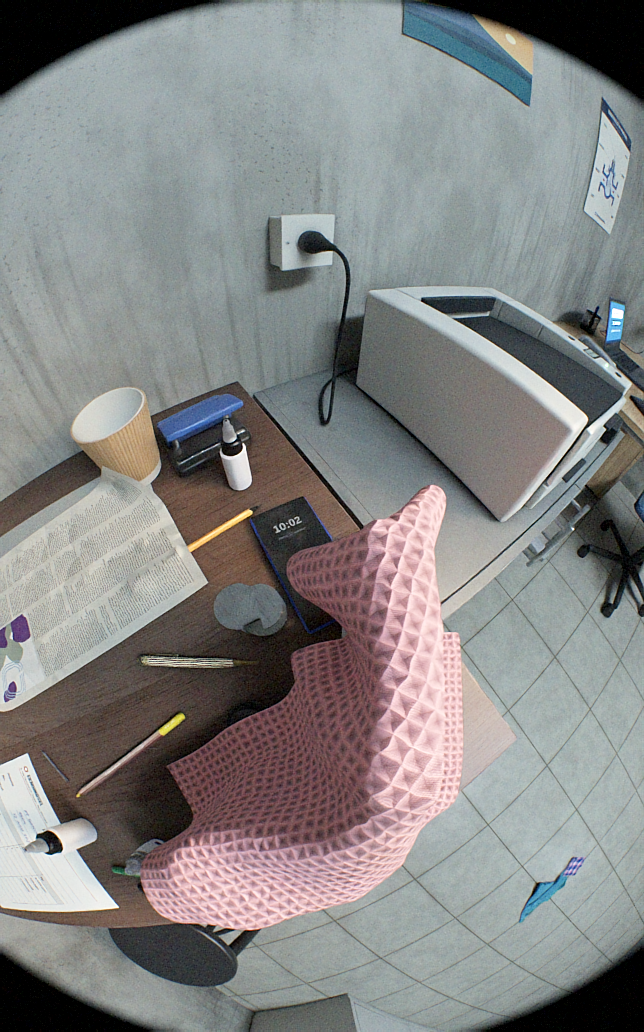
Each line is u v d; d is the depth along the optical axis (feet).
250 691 0.925
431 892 1.739
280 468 1.396
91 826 0.579
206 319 1.358
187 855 0.387
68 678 0.874
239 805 0.523
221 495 1.313
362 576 0.500
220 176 0.782
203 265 1.120
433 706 0.372
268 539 1.181
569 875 1.443
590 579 3.741
